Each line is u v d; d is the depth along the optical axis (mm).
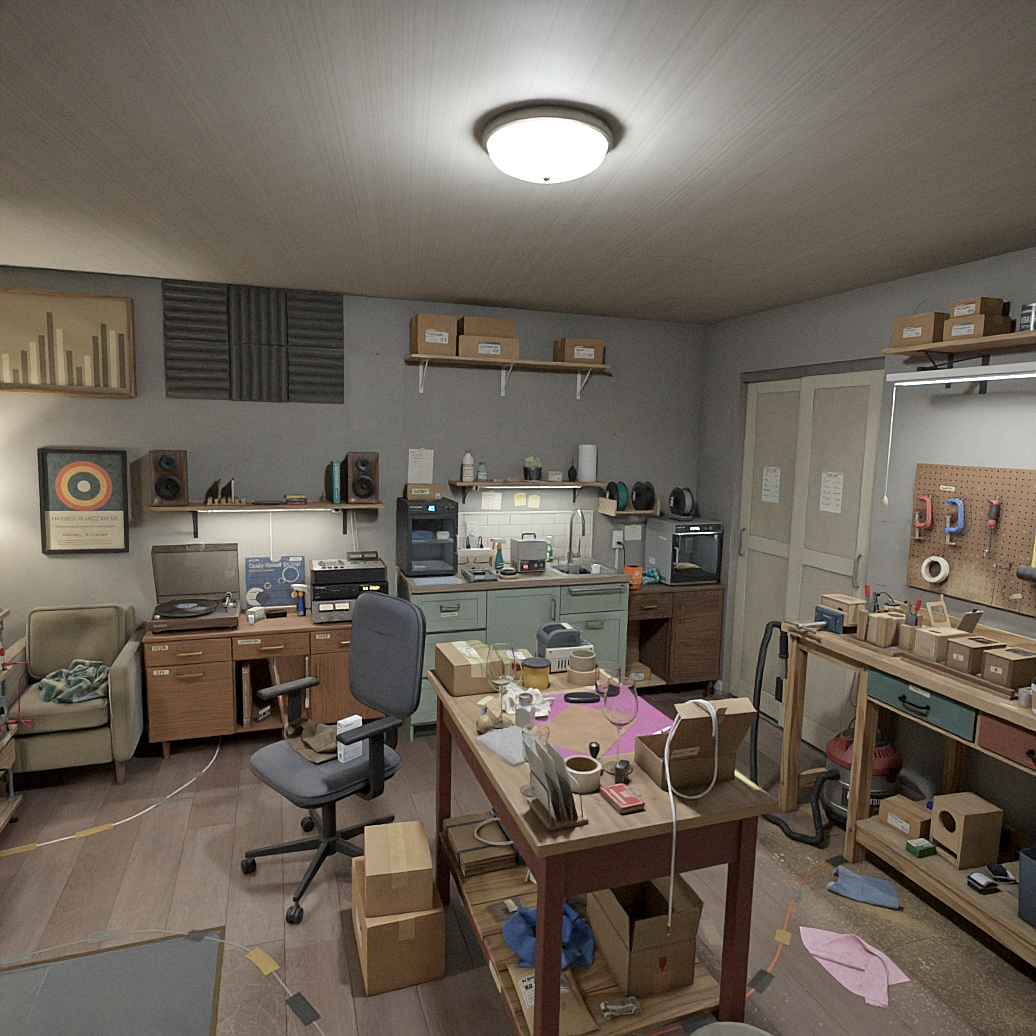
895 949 2329
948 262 2923
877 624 2717
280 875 2645
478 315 4189
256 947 2273
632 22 1276
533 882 2187
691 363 4705
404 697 2659
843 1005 2092
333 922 2399
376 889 2088
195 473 3786
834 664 3697
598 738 1916
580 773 1623
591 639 4081
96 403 3592
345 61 1434
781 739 3943
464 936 2347
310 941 2307
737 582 4511
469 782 3382
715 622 4534
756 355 4208
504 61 1420
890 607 3097
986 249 2713
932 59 1374
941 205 2222
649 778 1705
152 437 3696
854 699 3564
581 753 1826
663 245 2767
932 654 2510
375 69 1463
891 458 3300
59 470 3569
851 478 3565
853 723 3573
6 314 3368
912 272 3111
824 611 2988
